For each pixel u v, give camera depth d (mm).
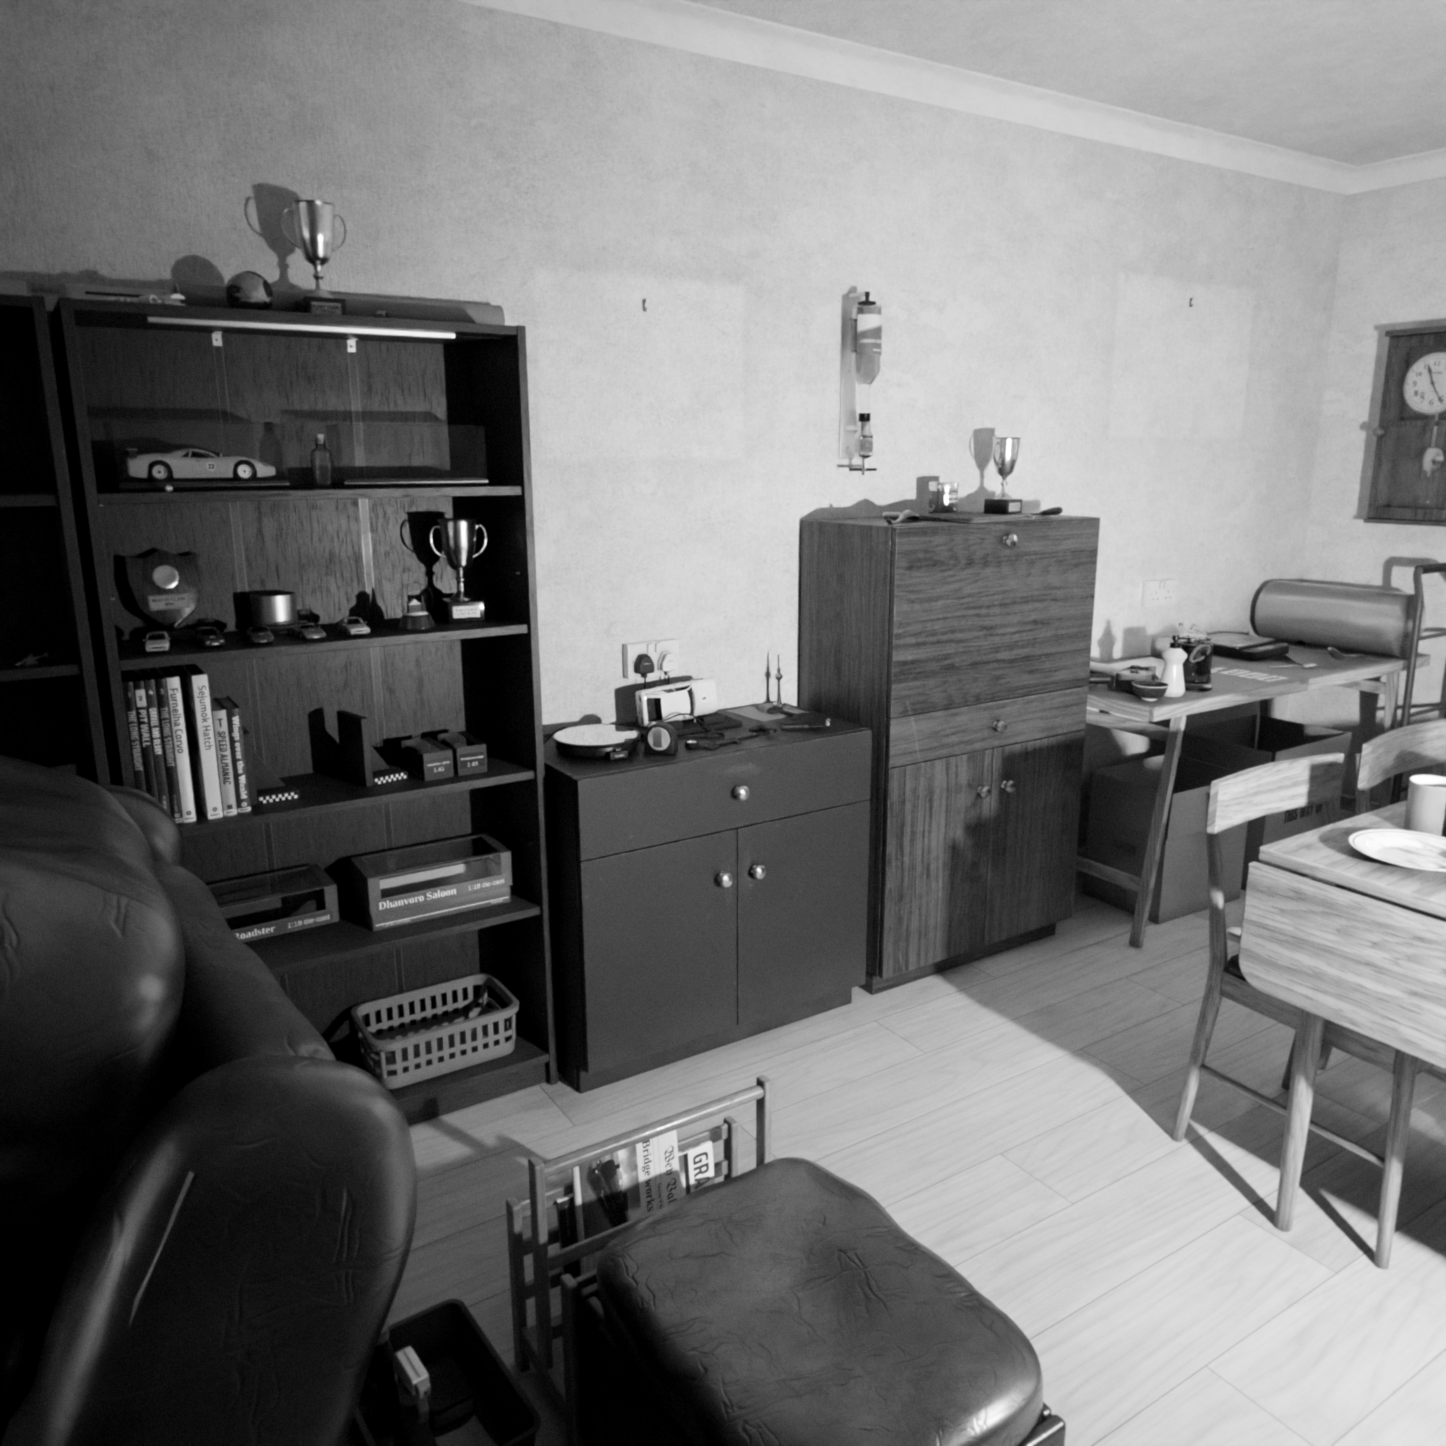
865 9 2534
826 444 3010
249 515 2250
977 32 2674
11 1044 742
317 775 2394
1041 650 3045
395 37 2244
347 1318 784
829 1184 1625
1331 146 3680
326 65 2187
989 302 3228
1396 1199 1969
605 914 2438
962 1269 2002
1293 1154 2057
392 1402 1658
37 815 954
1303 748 3664
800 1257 1494
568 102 2458
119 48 2002
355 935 2352
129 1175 729
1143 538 3802
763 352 2849
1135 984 3074
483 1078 2491
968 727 2947
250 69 2118
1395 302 3958
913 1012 2924
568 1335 1568
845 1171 2277
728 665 2974
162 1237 707
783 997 2768
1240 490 4046
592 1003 2464
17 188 1961
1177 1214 2145
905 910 2950
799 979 2786
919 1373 1299
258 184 2162
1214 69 2938
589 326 2583
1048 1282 1970
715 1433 1228
